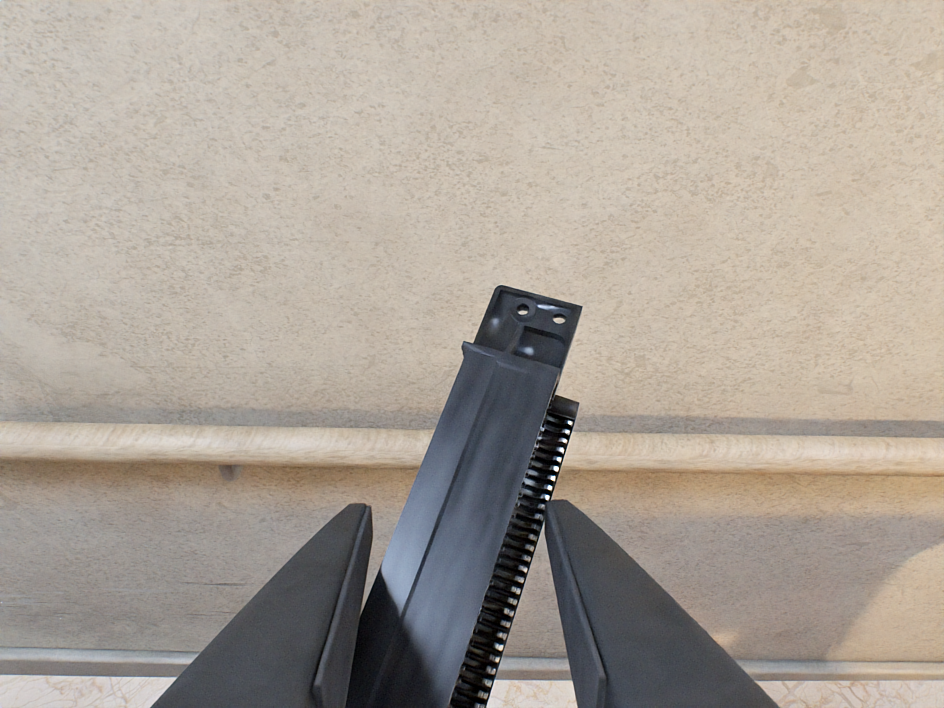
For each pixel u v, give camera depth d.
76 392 0.687
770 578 0.895
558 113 0.500
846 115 0.499
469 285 0.599
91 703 0.423
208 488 0.784
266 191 0.543
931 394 0.679
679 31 0.463
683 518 0.813
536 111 0.499
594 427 0.713
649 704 0.089
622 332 0.632
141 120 0.506
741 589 0.913
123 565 0.888
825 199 0.543
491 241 0.570
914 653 1.026
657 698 0.090
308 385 0.678
